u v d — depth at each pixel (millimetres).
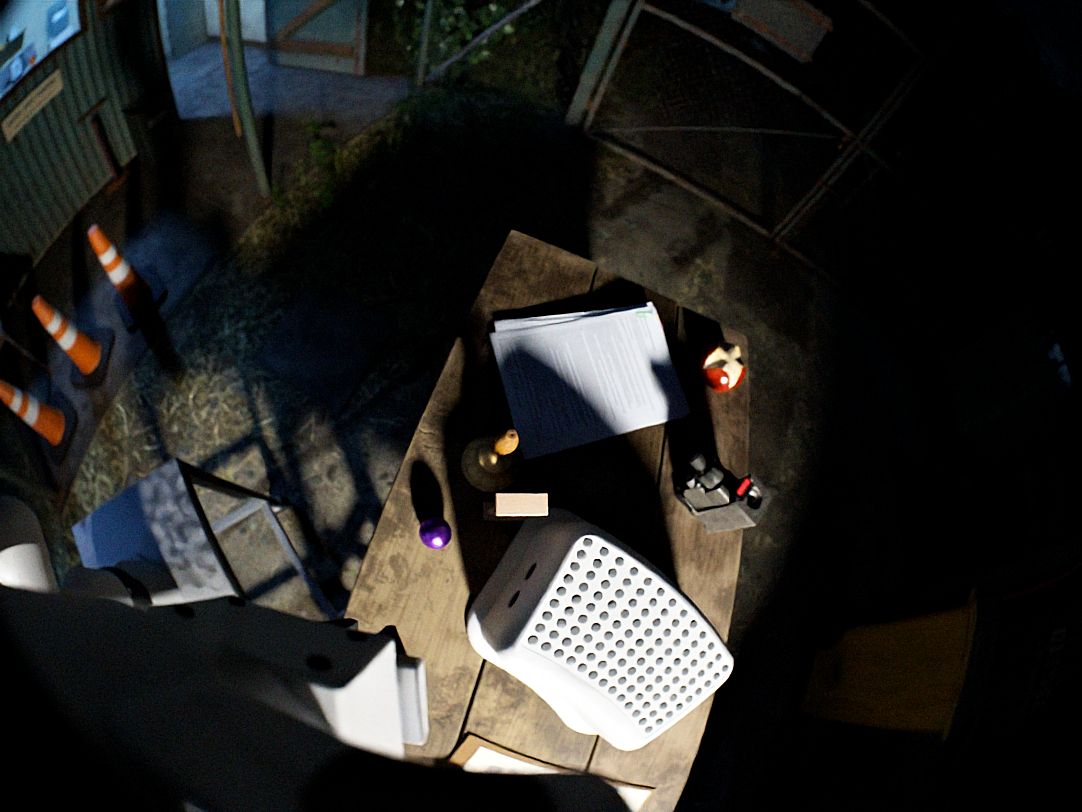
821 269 2544
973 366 2014
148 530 369
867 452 1887
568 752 323
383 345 1403
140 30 895
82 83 686
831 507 1604
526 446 550
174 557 372
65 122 694
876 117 1585
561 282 743
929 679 501
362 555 1012
